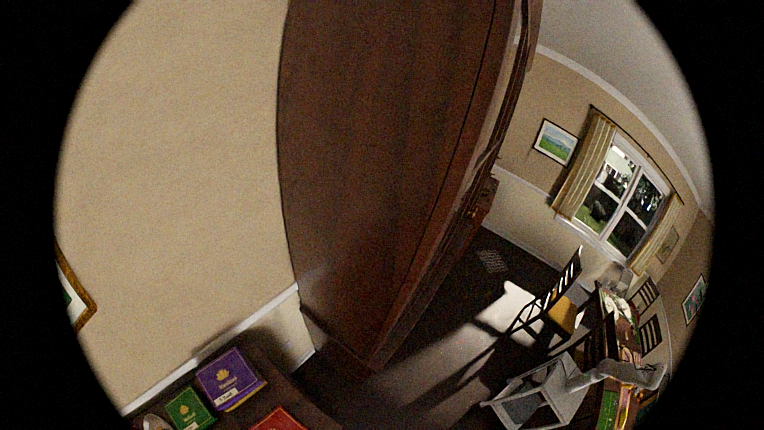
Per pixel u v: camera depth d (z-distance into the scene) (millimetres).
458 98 174
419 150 224
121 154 118
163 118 173
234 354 419
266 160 415
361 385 1118
